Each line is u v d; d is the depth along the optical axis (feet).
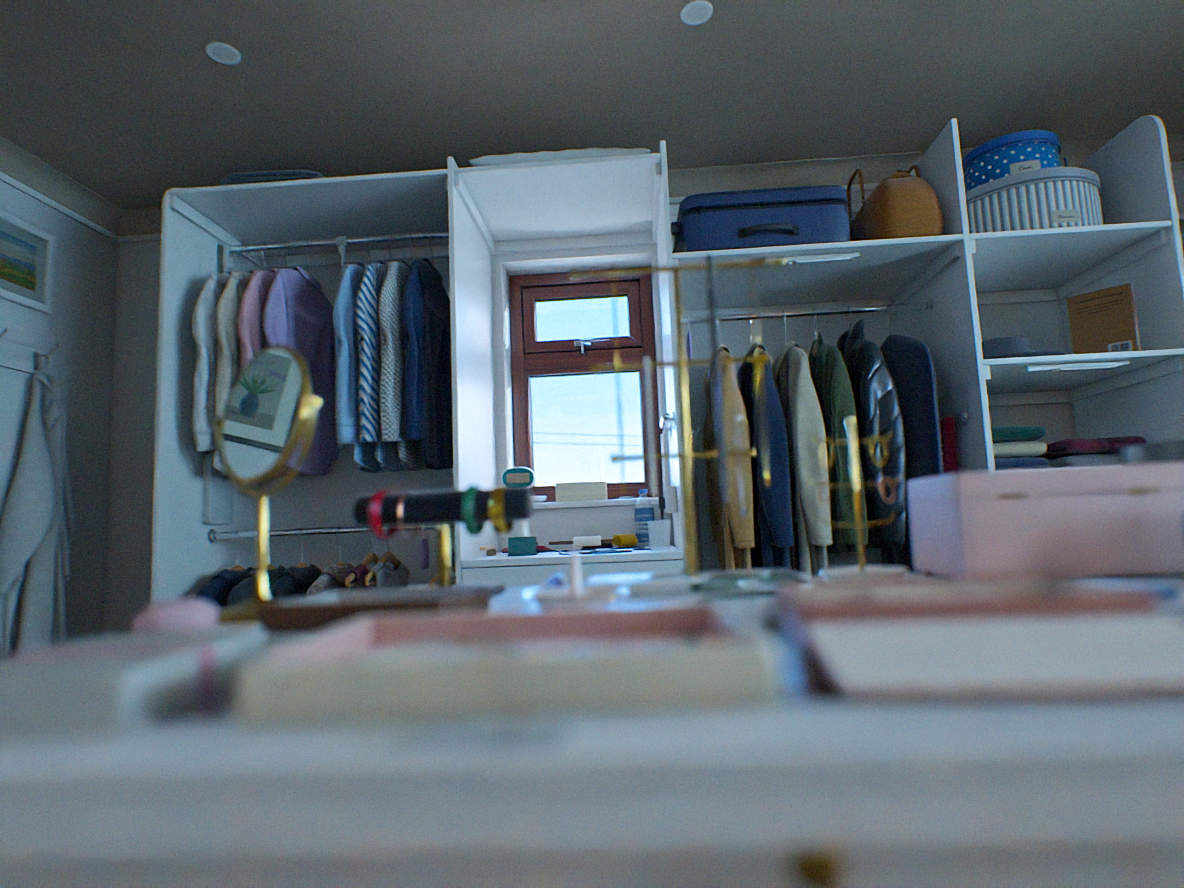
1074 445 7.380
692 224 7.468
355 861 0.964
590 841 0.900
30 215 8.400
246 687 1.127
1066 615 1.407
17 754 1.031
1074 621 1.372
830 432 7.378
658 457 3.287
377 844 0.917
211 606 2.139
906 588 1.797
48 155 8.150
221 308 7.664
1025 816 0.870
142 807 0.942
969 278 7.050
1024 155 7.550
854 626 1.422
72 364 8.919
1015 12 6.476
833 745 0.915
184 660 1.303
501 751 0.941
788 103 7.751
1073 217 7.178
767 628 1.892
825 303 9.011
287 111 7.505
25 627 7.721
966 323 7.136
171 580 7.482
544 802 0.909
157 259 9.756
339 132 7.938
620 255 9.360
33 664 1.266
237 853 0.927
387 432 7.414
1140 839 0.858
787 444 7.140
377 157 8.500
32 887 0.989
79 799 0.949
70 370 8.882
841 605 1.465
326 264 9.547
